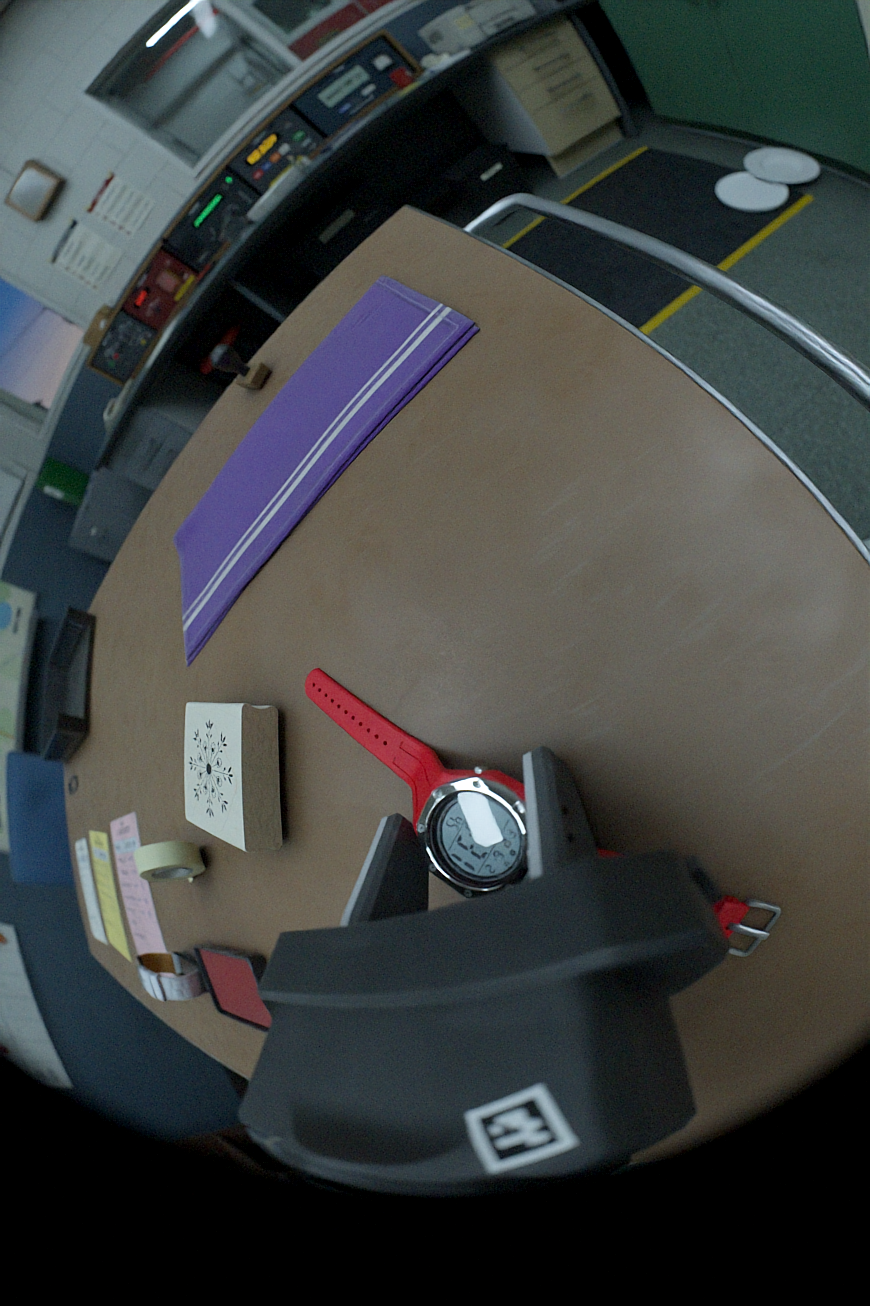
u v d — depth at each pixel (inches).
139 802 12.07
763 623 4.13
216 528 14.33
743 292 6.08
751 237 33.63
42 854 20.73
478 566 7.20
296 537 10.91
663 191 44.39
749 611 4.31
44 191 40.88
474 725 6.05
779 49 16.01
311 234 65.76
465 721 6.17
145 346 70.31
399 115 44.04
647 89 42.02
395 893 3.69
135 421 65.73
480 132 66.91
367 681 7.66
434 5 41.54
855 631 3.24
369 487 9.80
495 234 64.20
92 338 64.39
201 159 54.15
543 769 4.21
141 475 74.30
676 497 5.51
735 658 4.20
